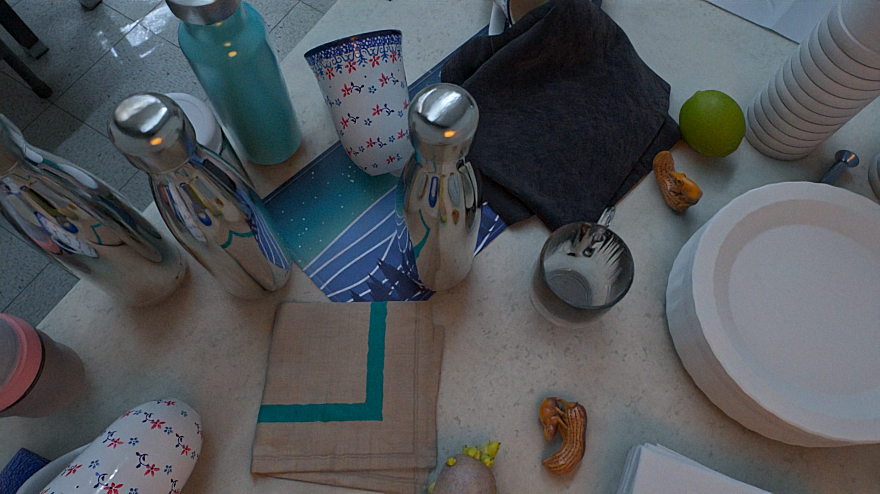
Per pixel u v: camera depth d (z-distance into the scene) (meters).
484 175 0.607
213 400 0.530
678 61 0.682
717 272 0.514
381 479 0.508
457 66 0.648
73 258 0.430
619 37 0.632
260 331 0.553
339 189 0.608
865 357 0.503
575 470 0.518
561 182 0.603
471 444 0.523
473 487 0.466
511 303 0.571
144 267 0.490
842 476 0.524
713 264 0.514
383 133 0.555
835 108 0.551
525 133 0.615
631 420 0.535
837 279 0.527
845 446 0.533
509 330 0.561
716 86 0.671
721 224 0.527
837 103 0.545
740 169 0.633
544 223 0.597
